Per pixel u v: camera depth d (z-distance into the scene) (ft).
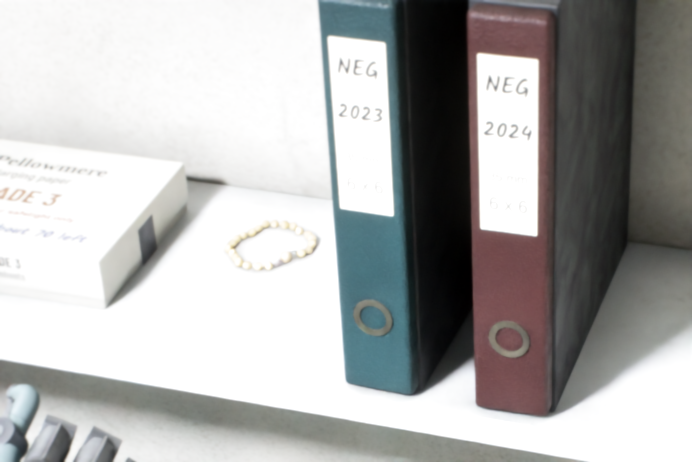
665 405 3.736
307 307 4.086
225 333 4.013
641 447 3.630
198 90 4.429
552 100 3.283
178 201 4.389
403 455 4.910
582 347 3.918
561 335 3.667
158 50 4.399
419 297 3.671
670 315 4.007
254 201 4.486
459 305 3.953
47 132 4.659
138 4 4.340
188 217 4.434
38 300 4.151
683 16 3.904
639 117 4.080
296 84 4.327
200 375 3.907
